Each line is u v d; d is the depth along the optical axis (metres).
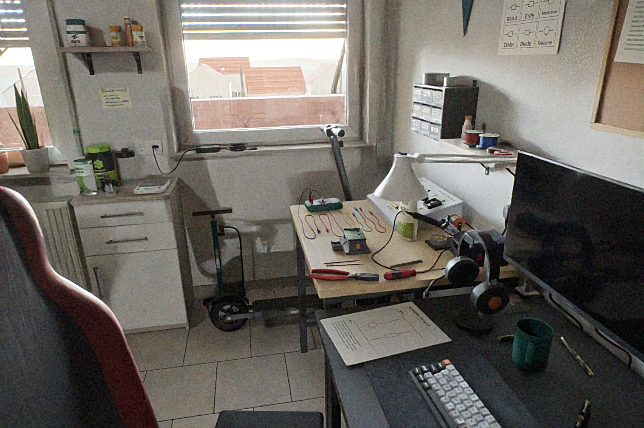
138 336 2.390
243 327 2.451
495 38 1.493
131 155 2.261
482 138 1.430
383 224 1.754
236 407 1.887
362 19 2.496
